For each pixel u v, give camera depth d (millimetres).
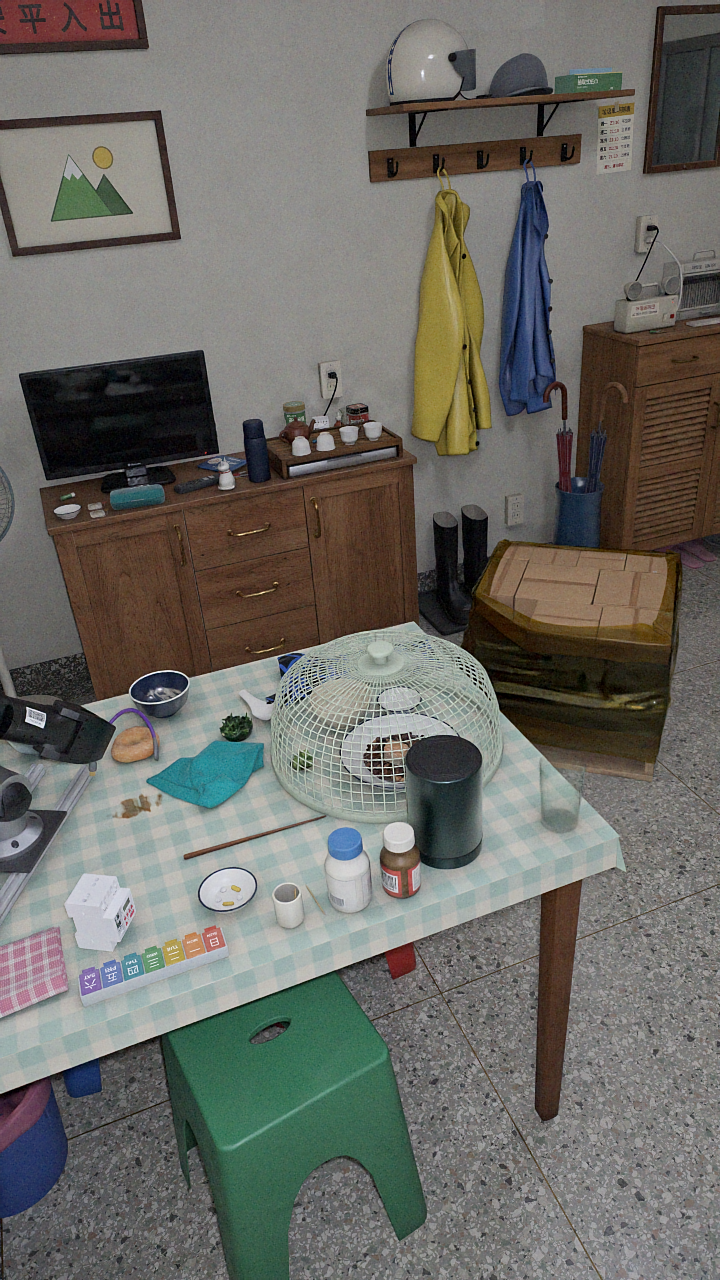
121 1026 1098
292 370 3035
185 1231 1566
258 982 1153
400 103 2588
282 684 1486
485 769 1460
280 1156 1285
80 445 2742
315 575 2969
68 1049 1081
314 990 1447
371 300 3026
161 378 2721
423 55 2501
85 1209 1610
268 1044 1366
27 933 1216
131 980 1113
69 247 2598
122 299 2733
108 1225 1583
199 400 2788
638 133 3109
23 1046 1061
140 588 2764
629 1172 1603
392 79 2566
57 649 3180
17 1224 1595
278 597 2955
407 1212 1509
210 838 1359
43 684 3220
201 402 2793
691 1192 1566
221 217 2732
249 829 1371
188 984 1124
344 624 3113
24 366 2716
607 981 1960
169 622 2855
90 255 2645
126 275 2707
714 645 3161
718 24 3026
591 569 2735
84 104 2469
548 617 2495
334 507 2888
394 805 1397
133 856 1335
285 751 1540
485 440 3447
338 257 2919
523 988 1959
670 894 2167
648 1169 1605
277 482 2771
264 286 2873
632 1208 1550
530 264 3046
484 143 2909
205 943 1152
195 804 1432
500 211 3052
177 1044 1377
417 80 2532
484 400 3173
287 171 2742
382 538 3010
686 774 2555
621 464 3340
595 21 2881
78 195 2555
